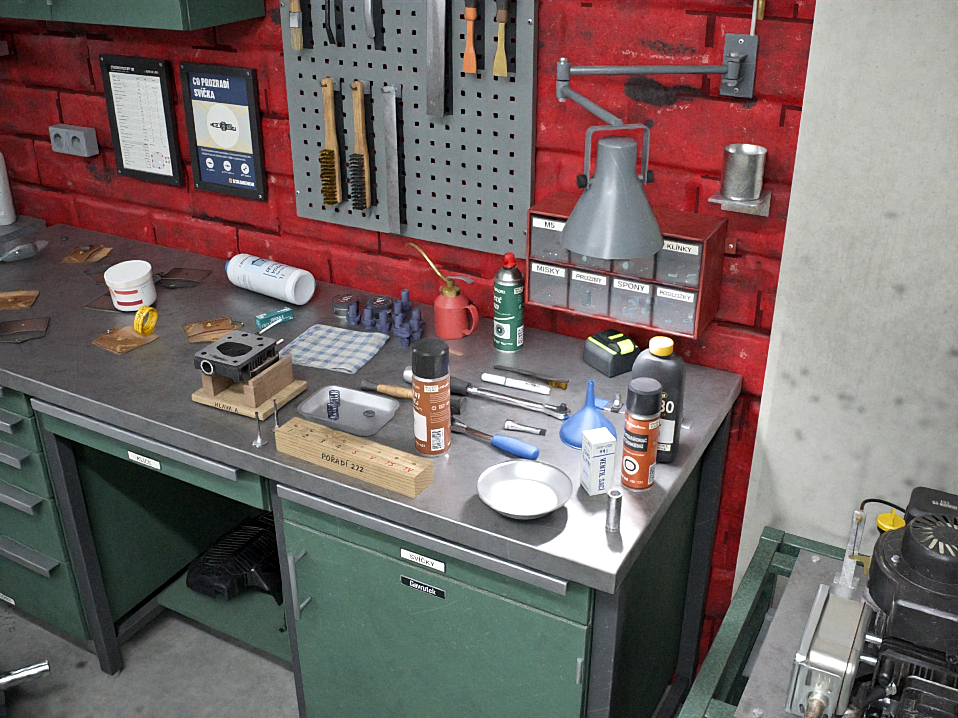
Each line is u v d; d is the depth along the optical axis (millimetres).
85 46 2525
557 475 1581
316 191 2294
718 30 1737
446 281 2089
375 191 2212
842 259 1789
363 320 2148
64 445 2122
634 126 1465
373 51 2066
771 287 1883
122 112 2518
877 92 1645
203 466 1785
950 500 1537
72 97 2616
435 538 1570
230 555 2472
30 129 2740
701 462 2035
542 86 1946
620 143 1455
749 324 1942
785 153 1772
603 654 1566
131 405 1854
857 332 1830
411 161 2133
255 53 2261
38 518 2228
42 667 2256
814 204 1773
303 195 2318
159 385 1926
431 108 2008
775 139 1773
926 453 1858
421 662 1760
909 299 1758
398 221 2175
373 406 1843
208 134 2404
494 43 1926
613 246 1474
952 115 1602
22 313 2239
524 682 1650
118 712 2327
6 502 2203
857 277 1788
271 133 2324
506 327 2024
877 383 1850
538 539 1486
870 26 1608
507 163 2021
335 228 2346
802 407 1945
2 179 2743
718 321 1979
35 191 2849
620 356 1938
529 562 1486
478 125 2017
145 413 1827
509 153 2009
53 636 2559
